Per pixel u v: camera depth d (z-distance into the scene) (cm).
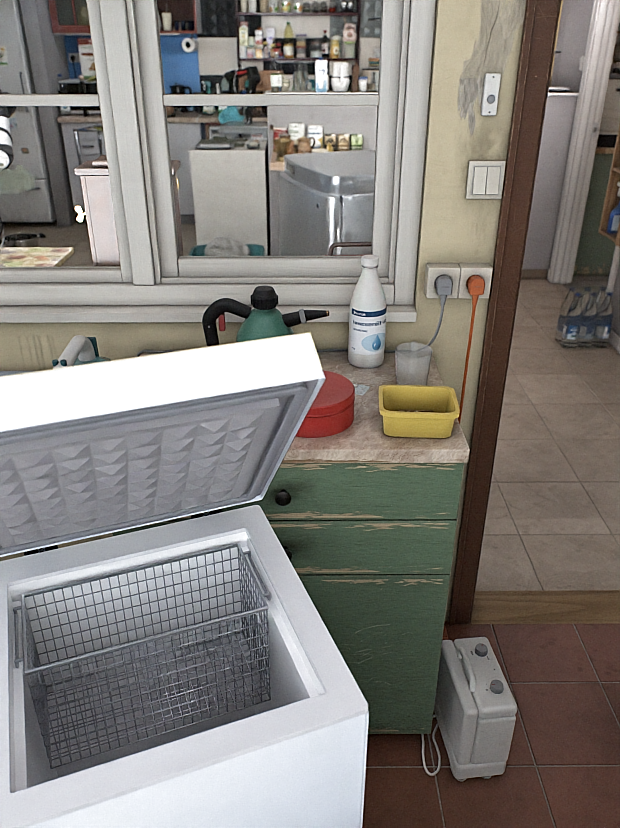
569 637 210.0
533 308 457.7
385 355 169.5
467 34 140.8
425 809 163.6
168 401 75.2
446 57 142.7
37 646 112.7
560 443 308.4
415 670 160.4
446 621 215.6
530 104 145.8
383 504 138.5
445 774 171.4
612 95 466.5
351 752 88.8
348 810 94.4
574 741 179.3
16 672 95.2
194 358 78.1
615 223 378.1
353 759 89.7
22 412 71.1
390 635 155.2
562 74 483.0
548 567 237.3
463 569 204.3
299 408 86.9
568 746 178.1
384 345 162.8
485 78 143.4
